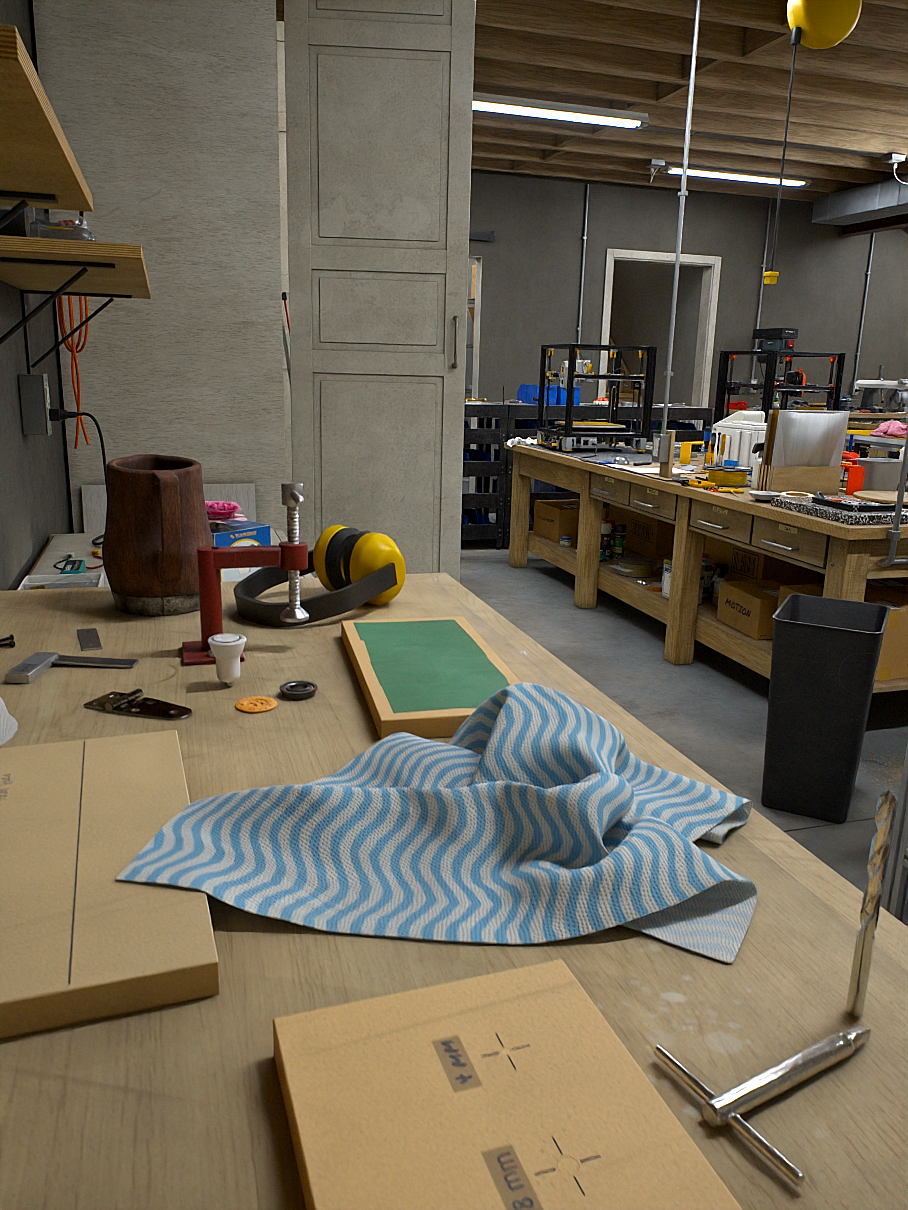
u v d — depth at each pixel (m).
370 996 0.445
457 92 2.443
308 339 2.577
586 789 0.556
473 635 0.979
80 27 2.246
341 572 1.168
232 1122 0.369
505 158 6.444
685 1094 0.390
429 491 2.707
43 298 2.211
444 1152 0.335
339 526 1.185
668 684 3.623
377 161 2.475
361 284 2.551
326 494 2.691
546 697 0.651
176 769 0.640
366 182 2.487
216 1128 0.366
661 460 3.890
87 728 0.754
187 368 2.511
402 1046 0.386
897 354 8.549
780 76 4.777
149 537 1.056
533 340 7.459
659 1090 0.392
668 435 3.871
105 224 2.366
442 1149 0.336
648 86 4.989
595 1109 0.356
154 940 0.452
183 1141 0.359
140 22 2.281
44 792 0.601
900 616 3.028
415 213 2.514
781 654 2.488
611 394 5.348
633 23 4.087
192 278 2.459
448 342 2.602
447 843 0.558
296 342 2.577
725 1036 0.425
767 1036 0.426
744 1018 0.437
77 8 2.234
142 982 0.427
